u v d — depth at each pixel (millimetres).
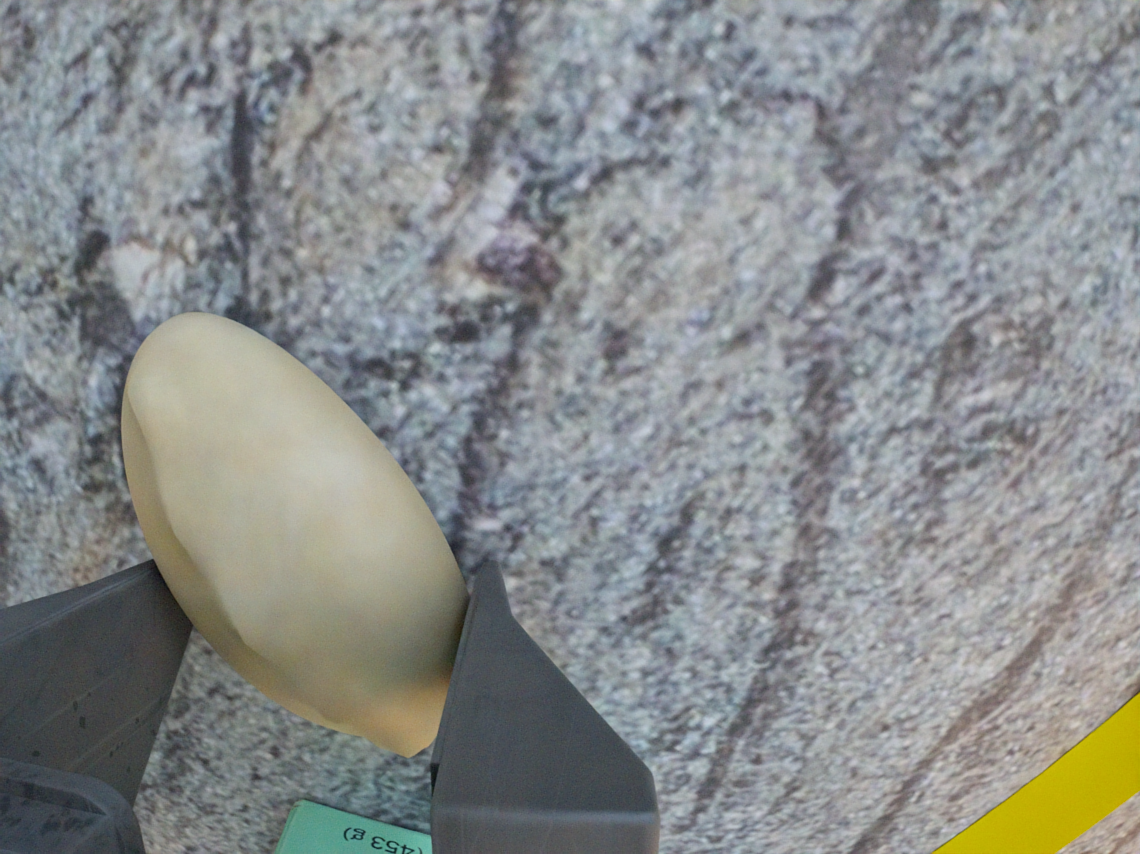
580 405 127
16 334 126
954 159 108
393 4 103
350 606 112
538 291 120
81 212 117
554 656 149
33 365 129
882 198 111
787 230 114
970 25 100
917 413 125
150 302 123
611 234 116
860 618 143
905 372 122
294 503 107
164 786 175
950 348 120
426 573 120
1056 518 132
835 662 147
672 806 166
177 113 110
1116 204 108
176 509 104
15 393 131
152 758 171
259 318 124
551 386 126
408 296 121
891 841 171
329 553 109
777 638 145
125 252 120
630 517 136
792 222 114
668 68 105
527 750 70
